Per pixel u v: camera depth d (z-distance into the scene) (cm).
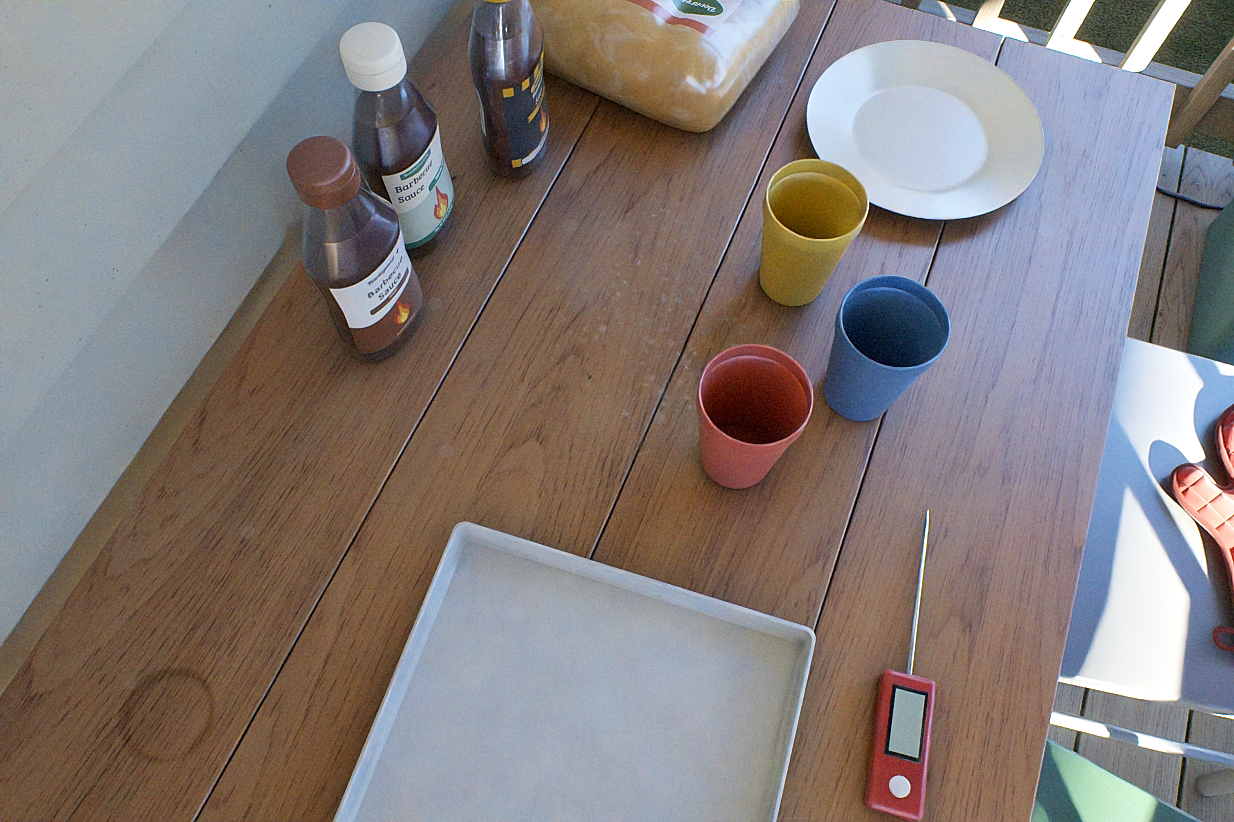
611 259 77.6
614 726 60.9
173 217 64.5
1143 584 94.4
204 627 63.8
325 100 77.8
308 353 73.4
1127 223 79.7
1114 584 94.4
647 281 76.7
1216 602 93.6
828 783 59.8
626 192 80.7
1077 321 75.3
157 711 61.4
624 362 73.3
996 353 73.9
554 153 82.6
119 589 65.0
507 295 75.9
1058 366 73.4
